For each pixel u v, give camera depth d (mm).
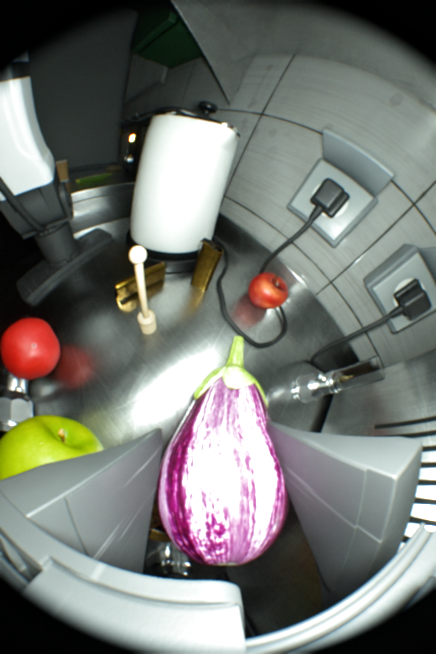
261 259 277
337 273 196
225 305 214
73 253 139
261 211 226
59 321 112
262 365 196
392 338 155
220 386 108
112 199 209
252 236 260
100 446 66
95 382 109
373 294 135
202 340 182
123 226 231
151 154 79
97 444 64
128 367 133
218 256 165
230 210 266
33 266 110
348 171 72
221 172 117
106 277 167
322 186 90
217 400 94
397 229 86
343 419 142
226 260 275
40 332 64
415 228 64
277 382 191
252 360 194
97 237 180
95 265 167
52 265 116
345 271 183
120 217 268
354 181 76
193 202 136
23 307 86
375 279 125
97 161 298
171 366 153
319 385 162
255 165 168
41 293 108
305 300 256
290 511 72
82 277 150
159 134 61
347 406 155
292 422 168
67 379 94
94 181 172
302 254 225
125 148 172
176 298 196
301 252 224
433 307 63
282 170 150
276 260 255
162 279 200
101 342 130
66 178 137
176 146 74
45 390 74
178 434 74
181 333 176
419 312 70
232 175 207
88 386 103
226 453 53
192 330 183
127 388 122
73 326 120
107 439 88
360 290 177
